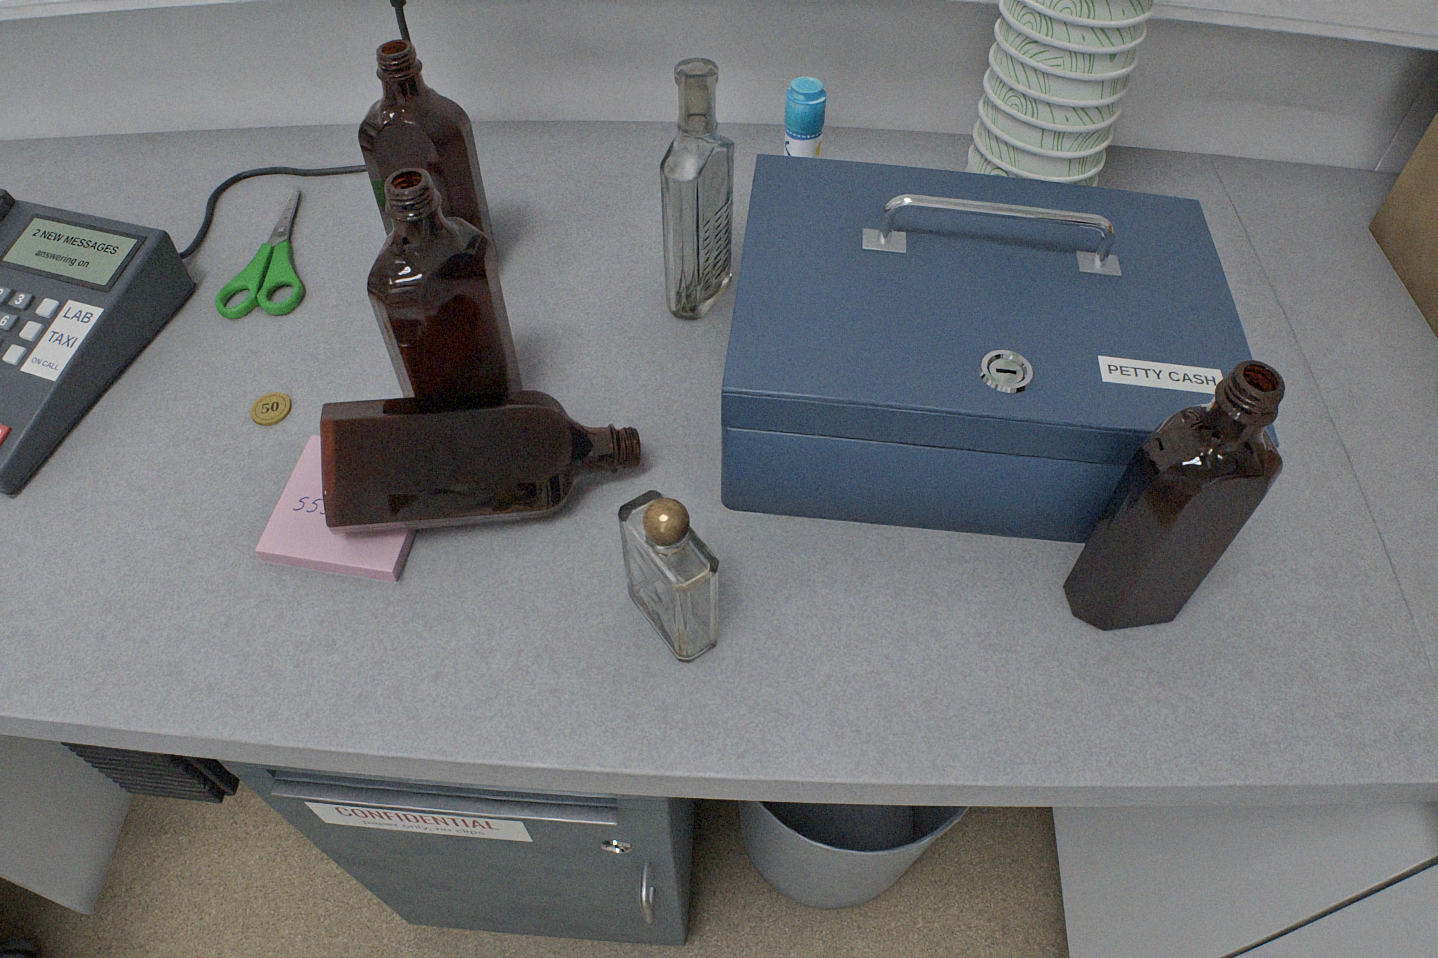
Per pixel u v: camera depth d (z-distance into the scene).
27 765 0.944
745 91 0.686
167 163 0.688
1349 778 0.398
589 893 0.856
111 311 0.530
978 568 0.468
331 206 0.647
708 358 0.553
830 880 0.932
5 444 0.490
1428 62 0.614
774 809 1.134
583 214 0.634
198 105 0.705
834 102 0.689
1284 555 0.471
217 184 0.669
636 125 0.699
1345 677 0.428
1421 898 0.436
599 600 0.459
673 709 0.426
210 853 1.096
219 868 1.086
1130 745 0.412
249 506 0.493
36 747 0.959
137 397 0.542
